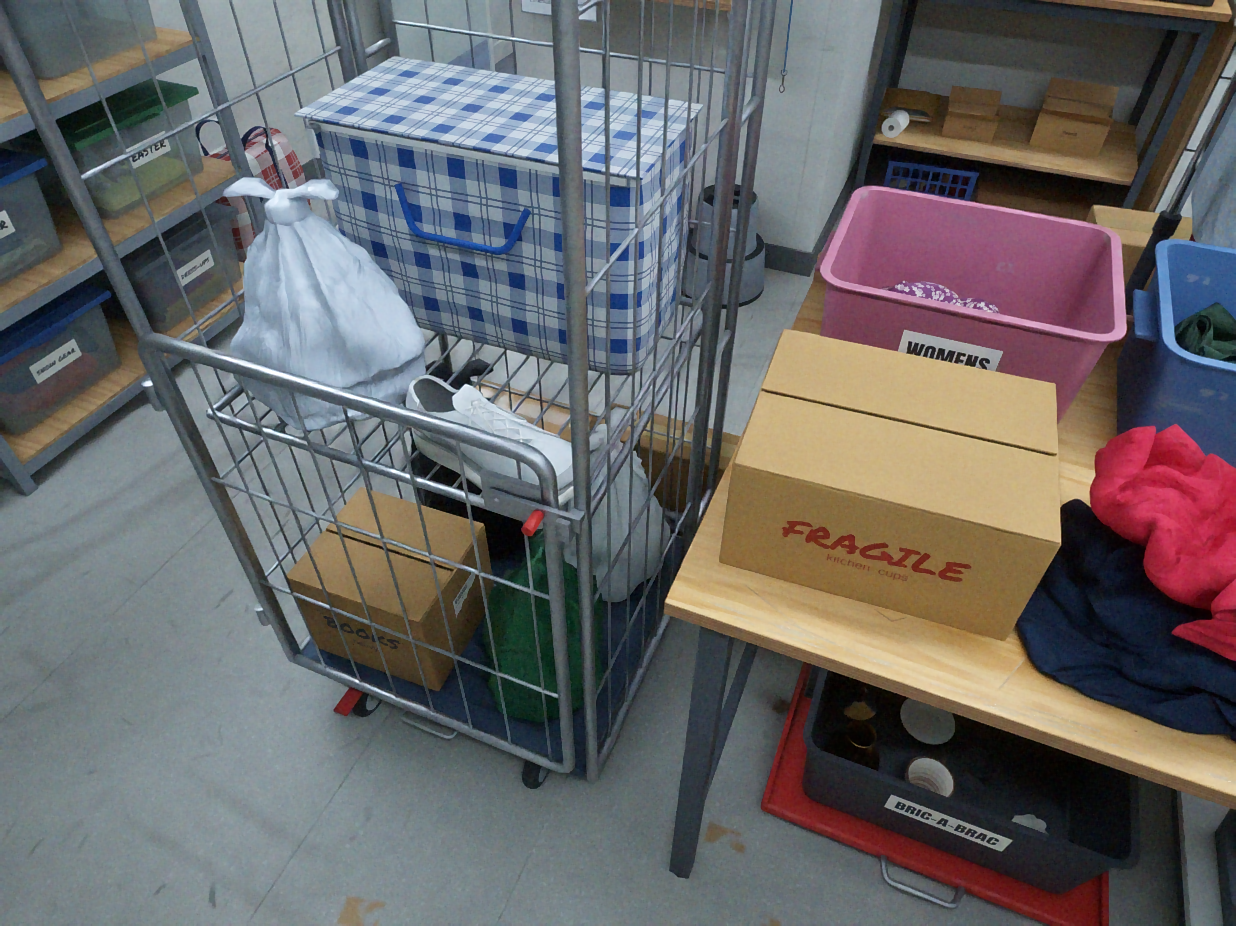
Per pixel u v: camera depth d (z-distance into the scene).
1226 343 1.176
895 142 3.382
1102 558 0.943
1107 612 0.894
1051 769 1.635
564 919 1.562
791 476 0.896
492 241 1.282
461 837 1.669
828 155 2.878
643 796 1.732
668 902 1.585
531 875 1.618
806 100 2.788
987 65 3.642
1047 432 0.950
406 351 1.241
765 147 2.946
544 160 1.156
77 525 2.260
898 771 1.630
